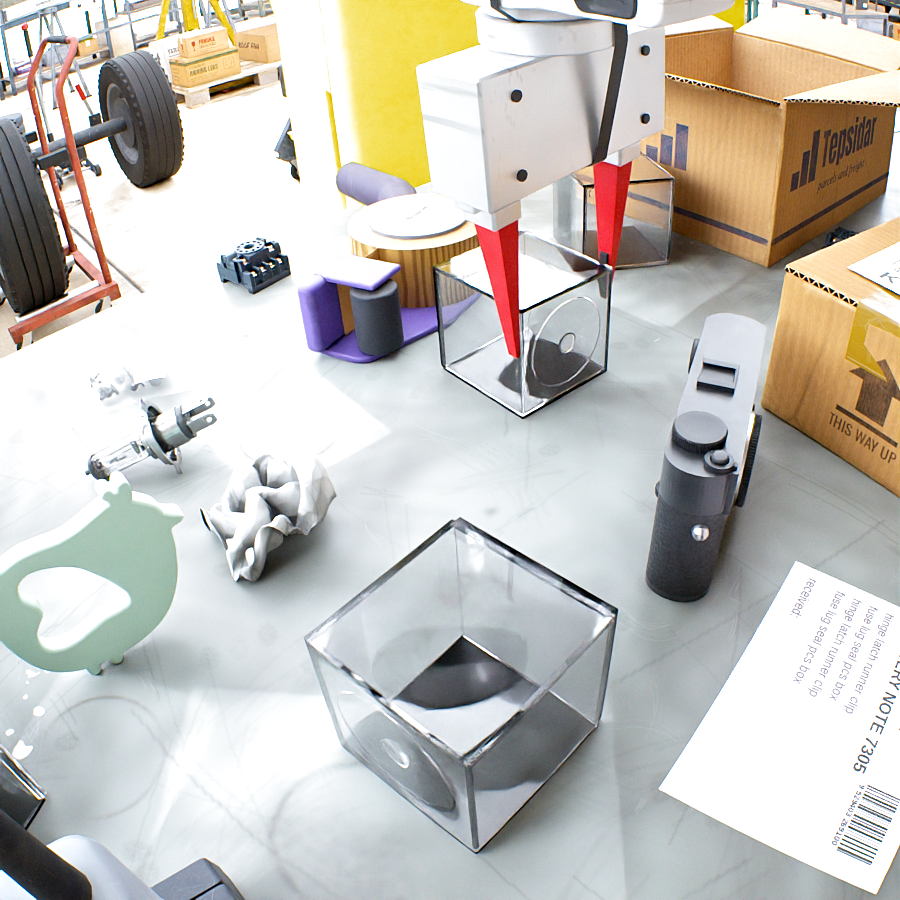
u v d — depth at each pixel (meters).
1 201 2.059
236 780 0.304
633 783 0.293
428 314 0.574
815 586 0.359
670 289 0.593
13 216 2.092
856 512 0.396
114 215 3.326
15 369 0.576
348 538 0.411
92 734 0.322
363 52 1.086
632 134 0.393
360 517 0.422
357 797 0.297
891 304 0.374
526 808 0.289
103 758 0.312
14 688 0.341
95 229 2.364
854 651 0.326
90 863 0.151
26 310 2.405
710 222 0.638
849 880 0.243
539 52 0.322
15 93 6.808
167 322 0.608
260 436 0.483
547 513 0.415
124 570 0.330
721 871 0.258
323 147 1.367
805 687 0.315
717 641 0.342
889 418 0.388
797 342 0.425
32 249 2.186
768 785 0.282
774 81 0.793
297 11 1.247
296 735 0.321
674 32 0.734
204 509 0.435
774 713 0.307
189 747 0.317
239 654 0.356
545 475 0.438
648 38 0.363
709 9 0.277
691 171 0.626
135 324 0.611
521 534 0.405
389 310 0.512
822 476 0.420
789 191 0.585
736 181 0.596
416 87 1.152
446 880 0.267
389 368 0.531
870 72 0.691
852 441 0.417
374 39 1.080
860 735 0.292
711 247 0.649
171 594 0.354
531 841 0.277
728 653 0.337
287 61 1.504
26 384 0.556
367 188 0.695
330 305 0.531
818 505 0.403
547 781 0.297
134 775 0.306
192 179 3.585
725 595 0.363
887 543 0.376
